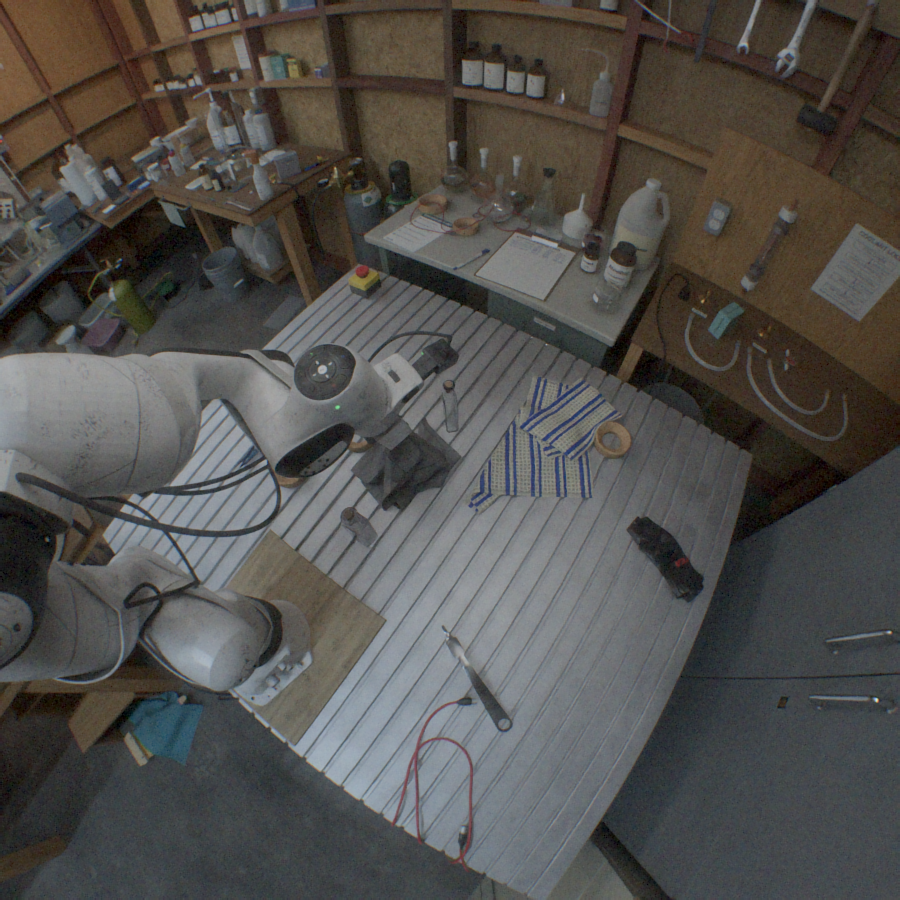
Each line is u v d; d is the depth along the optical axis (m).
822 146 0.691
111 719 1.021
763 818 0.381
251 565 0.783
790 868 0.284
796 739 0.436
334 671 0.688
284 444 0.452
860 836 0.239
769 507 1.684
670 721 0.841
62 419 0.181
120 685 0.970
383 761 0.615
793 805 0.353
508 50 0.981
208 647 0.367
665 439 0.937
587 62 0.900
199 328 2.266
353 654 0.706
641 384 1.885
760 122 0.760
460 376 1.037
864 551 0.527
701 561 0.792
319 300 1.170
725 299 1.134
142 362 0.262
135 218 2.567
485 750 0.629
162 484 0.285
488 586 0.782
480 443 0.933
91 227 1.792
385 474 0.829
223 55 1.459
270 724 0.629
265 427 0.459
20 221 1.609
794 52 0.507
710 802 0.507
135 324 2.194
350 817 1.108
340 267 2.428
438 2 0.862
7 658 0.136
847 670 0.424
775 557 0.841
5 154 1.429
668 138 0.930
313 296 1.978
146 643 0.365
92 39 1.443
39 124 1.507
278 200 1.442
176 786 1.092
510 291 1.128
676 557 0.789
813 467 1.471
